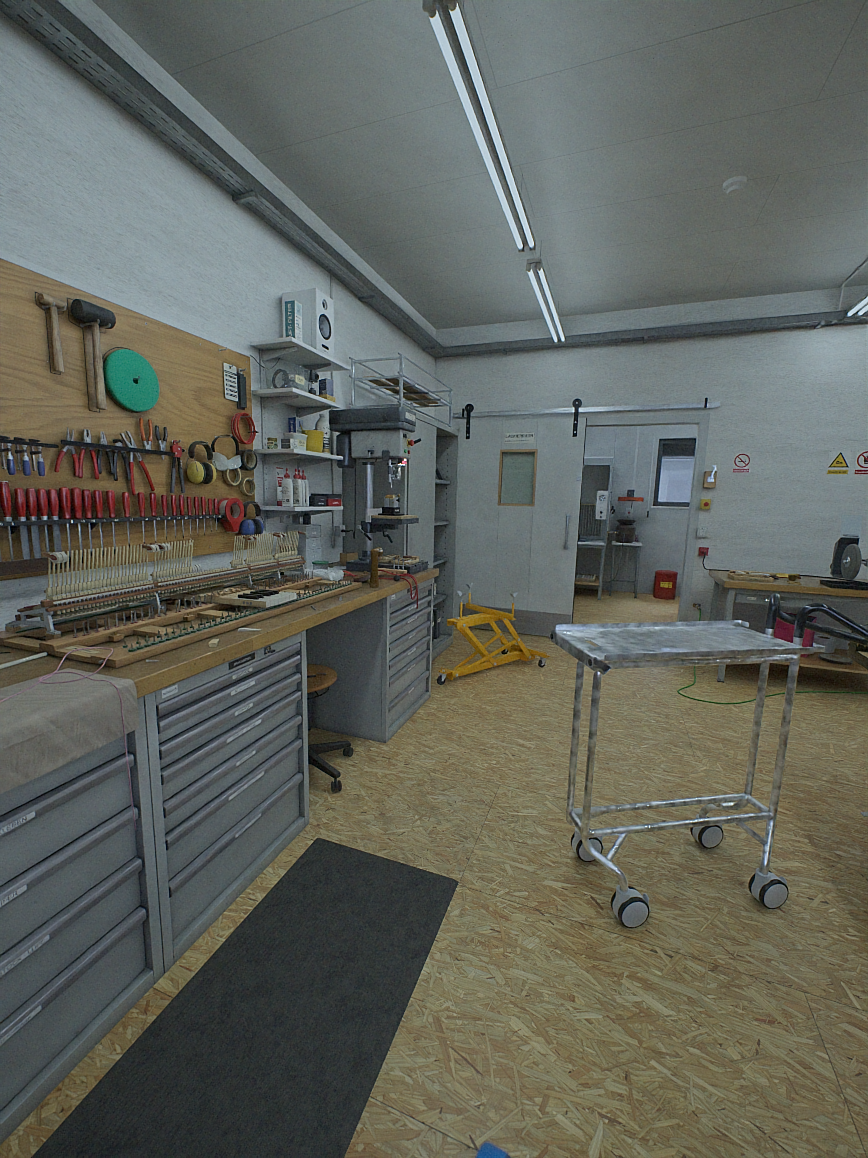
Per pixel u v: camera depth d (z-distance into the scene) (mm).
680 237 3138
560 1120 1090
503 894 1710
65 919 1119
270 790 1830
